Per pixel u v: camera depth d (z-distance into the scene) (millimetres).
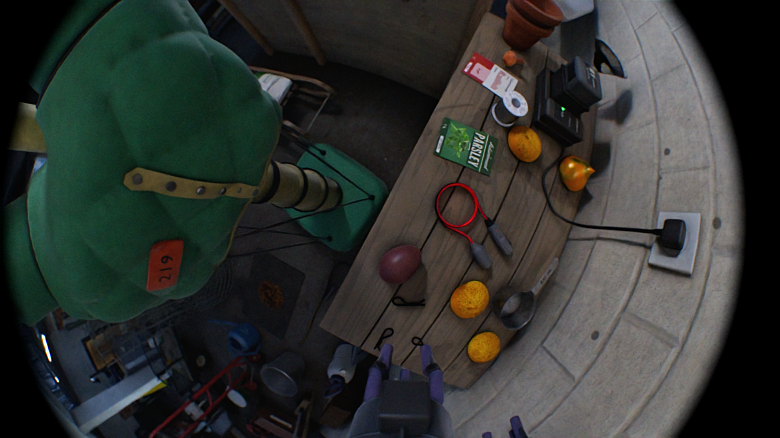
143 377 1110
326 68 1171
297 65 1193
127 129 62
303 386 1310
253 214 1273
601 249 228
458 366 370
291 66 1199
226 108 139
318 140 1198
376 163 1165
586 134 307
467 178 354
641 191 154
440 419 101
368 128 1161
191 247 180
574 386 148
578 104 232
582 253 275
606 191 248
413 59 826
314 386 1215
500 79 329
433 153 357
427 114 1117
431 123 356
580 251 283
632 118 171
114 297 87
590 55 301
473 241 358
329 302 1237
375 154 1164
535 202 338
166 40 56
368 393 143
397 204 371
